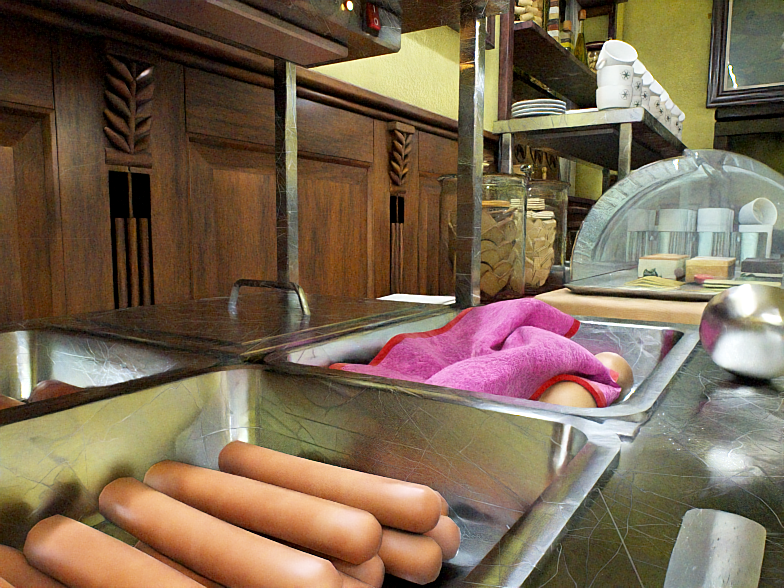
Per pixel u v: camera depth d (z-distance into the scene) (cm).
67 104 69.3
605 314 83.5
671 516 20.3
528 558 16.9
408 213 134.4
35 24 65.8
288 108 86.1
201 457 37.8
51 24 66.5
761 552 16.8
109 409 32.7
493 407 31.3
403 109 124.2
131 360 47.0
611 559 17.6
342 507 24.3
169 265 82.3
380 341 54.9
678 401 34.0
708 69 287.0
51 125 68.1
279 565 20.8
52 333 53.1
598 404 42.9
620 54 150.3
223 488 26.8
